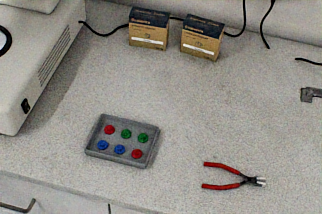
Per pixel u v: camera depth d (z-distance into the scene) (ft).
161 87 3.963
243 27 4.269
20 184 3.571
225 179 3.413
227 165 3.492
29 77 3.542
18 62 3.604
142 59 4.168
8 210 3.969
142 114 3.764
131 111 3.778
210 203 3.281
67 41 4.093
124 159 3.401
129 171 3.415
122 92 3.905
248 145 3.620
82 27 4.402
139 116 3.749
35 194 3.626
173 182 3.374
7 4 3.999
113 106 3.802
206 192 3.335
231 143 3.624
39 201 3.695
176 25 4.489
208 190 3.347
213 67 4.148
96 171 3.401
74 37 4.233
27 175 3.352
